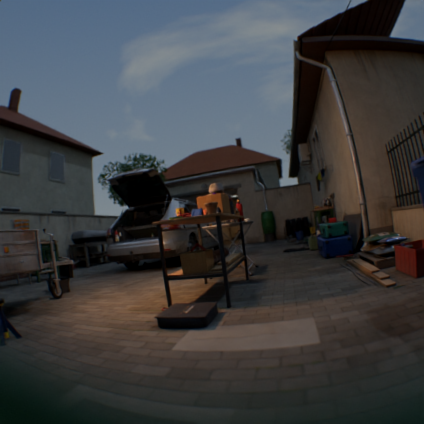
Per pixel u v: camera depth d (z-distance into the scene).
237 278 3.405
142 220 6.322
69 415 0.053
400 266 2.057
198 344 1.419
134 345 1.453
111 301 2.731
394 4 3.233
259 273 3.534
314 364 0.972
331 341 1.152
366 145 3.362
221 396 0.855
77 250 8.237
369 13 3.318
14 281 4.775
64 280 3.374
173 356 1.277
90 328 1.786
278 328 1.493
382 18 3.671
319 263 3.490
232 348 1.310
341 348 1.048
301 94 5.167
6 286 3.994
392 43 2.968
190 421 0.052
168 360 1.229
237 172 10.372
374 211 3.326
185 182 11.047
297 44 3.428
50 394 0.061
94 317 2.097
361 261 2.675
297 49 3.568
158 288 3.330
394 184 3.186
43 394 0.060
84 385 0.926
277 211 10.114
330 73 3.480
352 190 4.013
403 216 2.843
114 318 2.061
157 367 1.151
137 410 0.057
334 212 5.732
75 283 4.270
